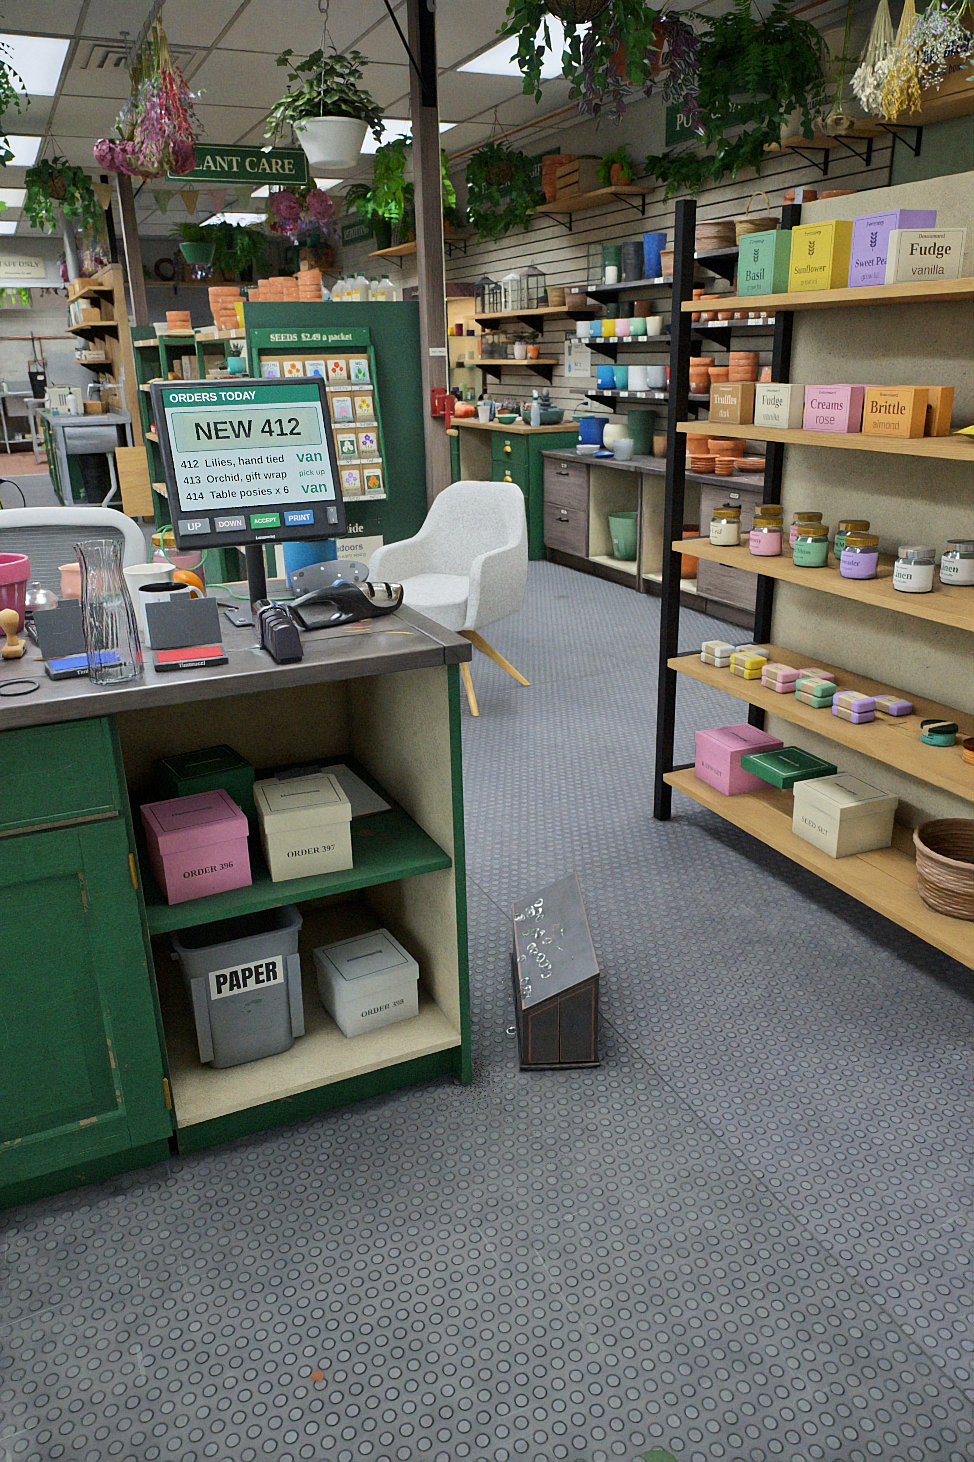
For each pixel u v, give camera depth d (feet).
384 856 6.394
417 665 5.658
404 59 17.364
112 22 15.102
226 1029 6.372
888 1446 4.581
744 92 14.105
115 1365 5.030
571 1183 6.062
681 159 19.187
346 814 6.120
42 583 8.188
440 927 6.760
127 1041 5.712
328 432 6.106
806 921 8.747
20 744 5.009
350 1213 5.887
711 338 18.964
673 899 9.143
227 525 5.874
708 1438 4.632
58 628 5.454
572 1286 5.397
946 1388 4.828
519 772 11.959
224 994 6.263
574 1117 6.581
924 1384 4.849
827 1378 4.888
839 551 8.641
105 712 5.049
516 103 20.660
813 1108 6.611
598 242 22.507
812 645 9.960
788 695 8.931
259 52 16.728
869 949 8.324
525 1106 6.687
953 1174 6.064
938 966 8.078
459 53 17.086
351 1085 6.705
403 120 21.742
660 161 19.609
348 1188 6.063
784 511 10.014
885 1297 5.295
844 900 9.062
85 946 5.475
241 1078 6.405
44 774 5.098
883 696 8.559
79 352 34.066
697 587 18.589
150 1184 6.126
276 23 15.320
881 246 7.376
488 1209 5.892
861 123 14.546
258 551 6.281
